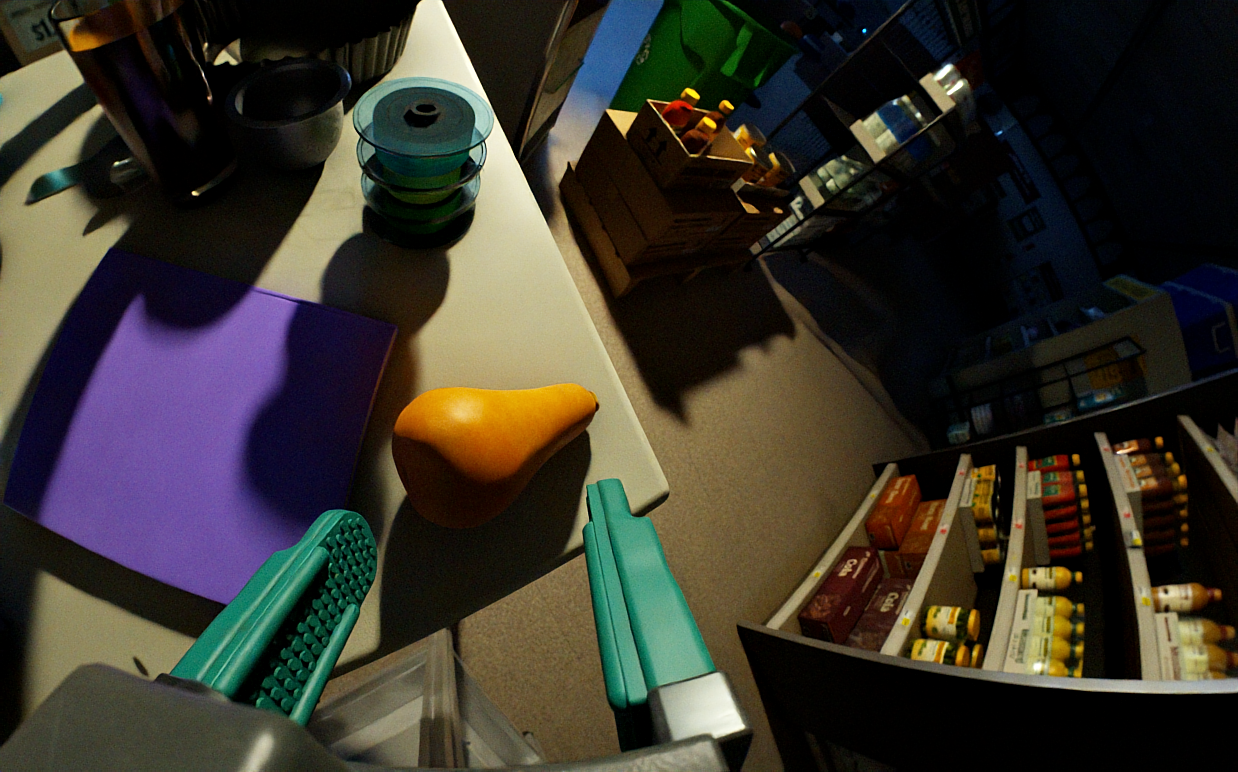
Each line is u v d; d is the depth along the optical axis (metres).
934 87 0.723
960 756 0.436
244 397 0.136
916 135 0.820
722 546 1.122
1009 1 2.058
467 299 0.220
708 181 0.937
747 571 1.138
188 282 0.128
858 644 0.875
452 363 0.205
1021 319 2.281
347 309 0.183
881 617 0.923
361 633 0.140
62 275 0.082
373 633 0.143
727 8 0.871
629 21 2.163
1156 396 0.536
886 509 1.281
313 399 0.154
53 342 0.077
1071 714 0.247
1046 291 4.933
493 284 0.232
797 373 1.565
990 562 0.925
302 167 0.175
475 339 0.216
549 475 0.213
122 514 0.086
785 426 1.423
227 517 0.118
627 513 0.089
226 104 0.116
